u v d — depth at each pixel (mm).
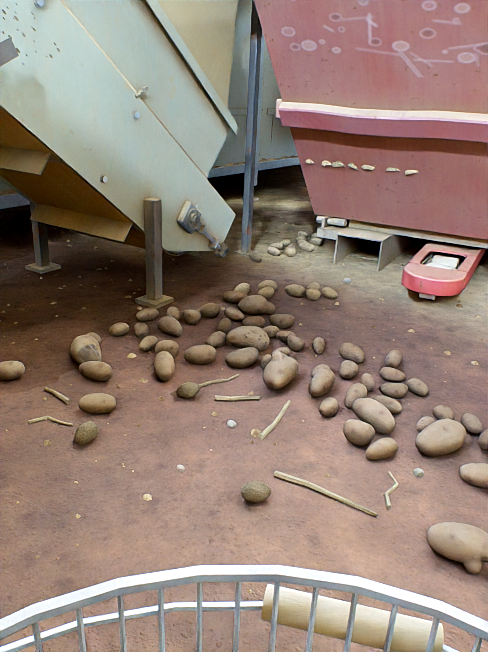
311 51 1415
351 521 738
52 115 1089
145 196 1352
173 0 1290
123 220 1374
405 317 1433
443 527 678
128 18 1196
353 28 1320
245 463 842
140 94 1254
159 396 1011
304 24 1364
